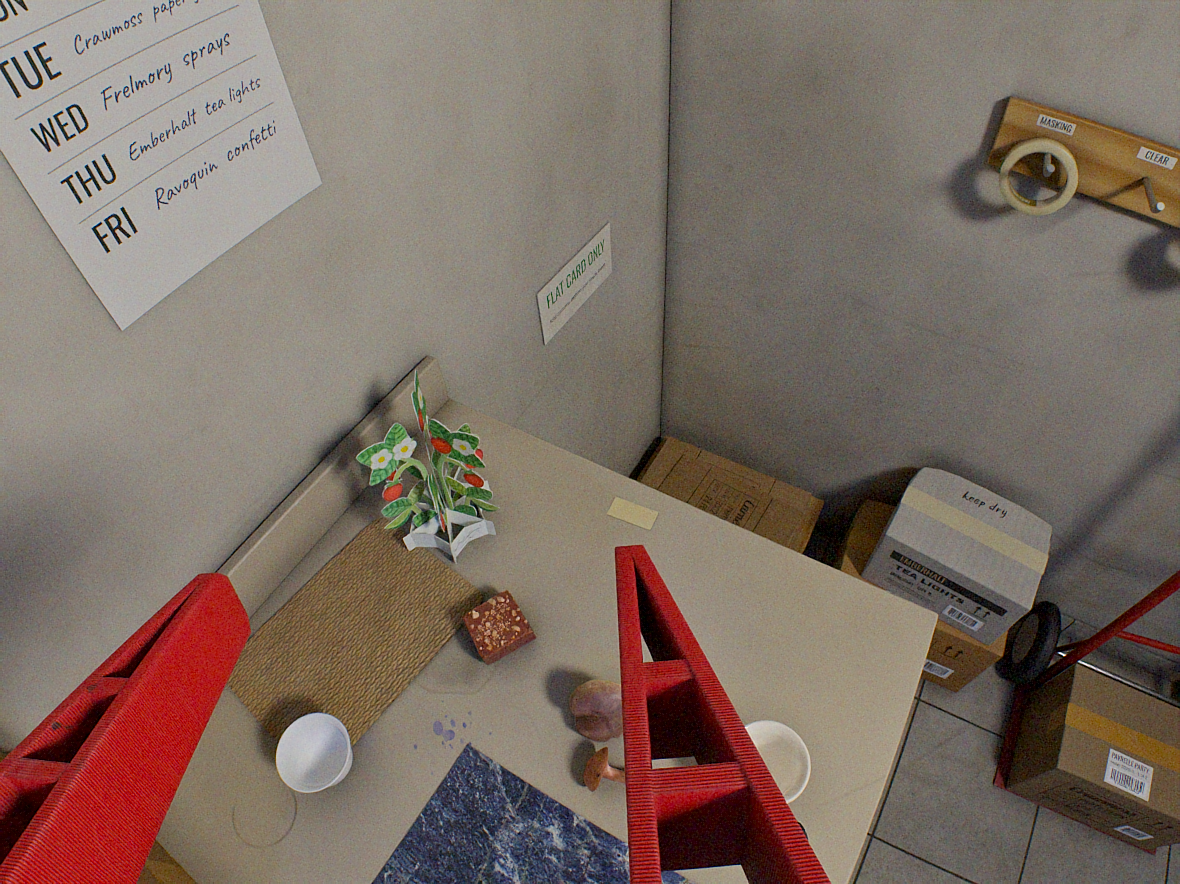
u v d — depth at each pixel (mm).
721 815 61
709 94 995
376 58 521
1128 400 954
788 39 866
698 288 1312
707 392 1527
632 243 1136
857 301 1131
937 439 1251
